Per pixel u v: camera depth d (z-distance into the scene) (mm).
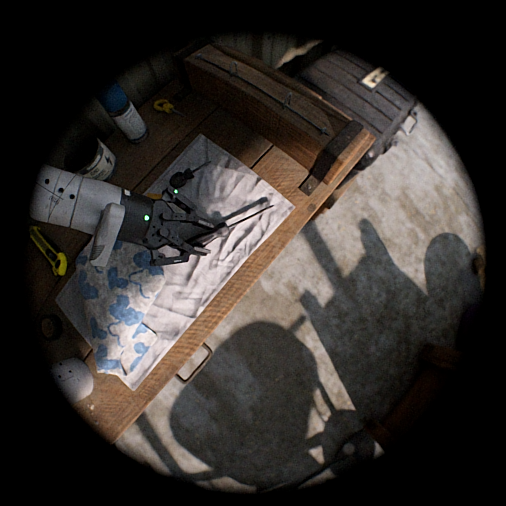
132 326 361
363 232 1282
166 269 400
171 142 435
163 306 391
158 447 1117
